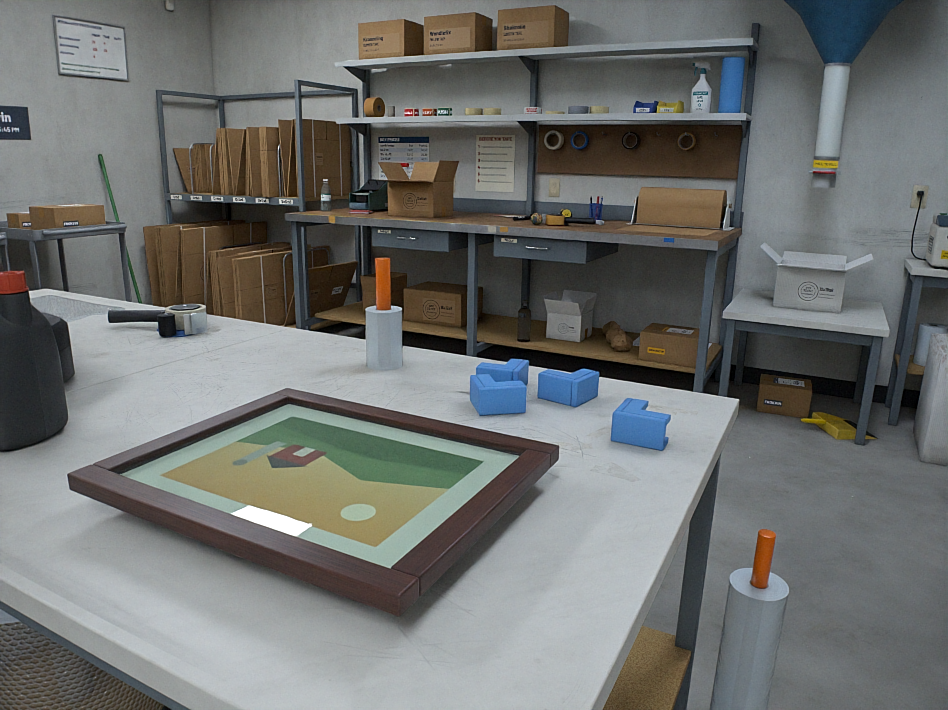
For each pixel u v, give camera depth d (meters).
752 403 3.678
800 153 3.624
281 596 0.705
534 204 4.384
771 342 3.914
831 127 3.181
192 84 5.232
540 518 0.876
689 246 3.177
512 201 4.449
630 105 3.978
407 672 0.603
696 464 1.042
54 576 0.723
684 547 2.266
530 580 0.743
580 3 3.973
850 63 3.109
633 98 3.961
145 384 1.361
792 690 1.629
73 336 1.718
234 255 4.598
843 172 3.549
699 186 3.904
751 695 1.306
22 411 1.026
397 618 0.676
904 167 3.413
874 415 3.520
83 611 0.668
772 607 1.253
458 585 0.732
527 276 4.449
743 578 1.318
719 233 3.479
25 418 1.032
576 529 0.850
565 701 0.572
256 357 1.564
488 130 4.424
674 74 3.827
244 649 0.625
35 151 4.251
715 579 2.087
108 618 0.660
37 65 4.176
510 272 4.582
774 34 3.548
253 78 5.214
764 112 3.659
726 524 2.416
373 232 4.021
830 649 1.773
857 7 2.916
